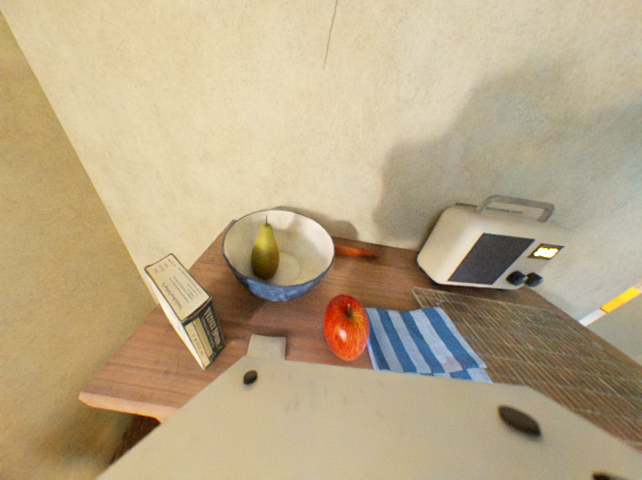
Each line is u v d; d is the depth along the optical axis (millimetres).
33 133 368
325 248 332
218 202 476
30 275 384
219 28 303
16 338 373
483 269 330
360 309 213
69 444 488
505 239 294
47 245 405
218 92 350
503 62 295
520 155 361
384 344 237
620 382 233
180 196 477
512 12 267
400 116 345
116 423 623
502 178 386
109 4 300
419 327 265
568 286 519
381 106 339
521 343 262
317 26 292
